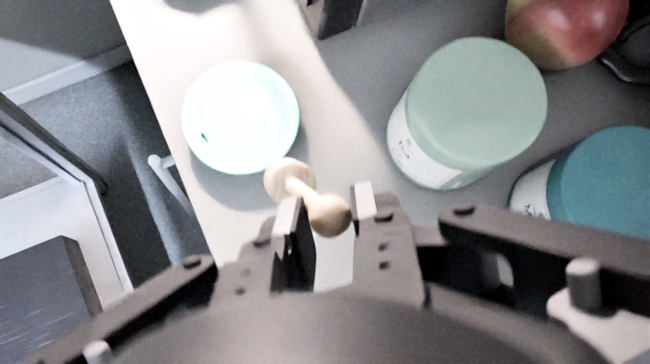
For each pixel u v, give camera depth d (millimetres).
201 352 51
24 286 1100
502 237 116
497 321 91
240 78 444
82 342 122
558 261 105
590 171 360
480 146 364
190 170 455
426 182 432
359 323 52
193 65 468
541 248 108
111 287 1196
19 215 1224
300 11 472
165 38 472
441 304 100
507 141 364
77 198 1226
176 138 460
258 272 120
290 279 150
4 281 1102
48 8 1129
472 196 446
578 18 390
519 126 366
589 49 404
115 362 60
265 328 52
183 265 148
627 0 397
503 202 444
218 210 450
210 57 469
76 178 1202
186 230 1360
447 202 446
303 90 462
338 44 467
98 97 1415
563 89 456
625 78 444
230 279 120
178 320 61
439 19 468
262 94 441
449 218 133
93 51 1340
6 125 872
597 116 452
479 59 373
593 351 80
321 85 463
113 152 1394
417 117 369
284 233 157
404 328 52
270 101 440
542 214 387
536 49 417
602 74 457
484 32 465
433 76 372
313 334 50
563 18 392
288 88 440
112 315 132
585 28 392
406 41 466
